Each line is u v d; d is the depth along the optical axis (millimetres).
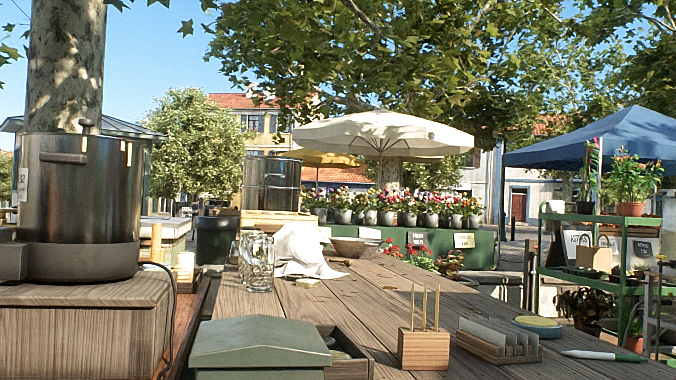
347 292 1321
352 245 2110
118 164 964
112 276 958
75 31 3374
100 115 3590
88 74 3463
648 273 2895
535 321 952
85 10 3432
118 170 964
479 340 800
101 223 941
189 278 1791
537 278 4025
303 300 1188
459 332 853
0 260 879
